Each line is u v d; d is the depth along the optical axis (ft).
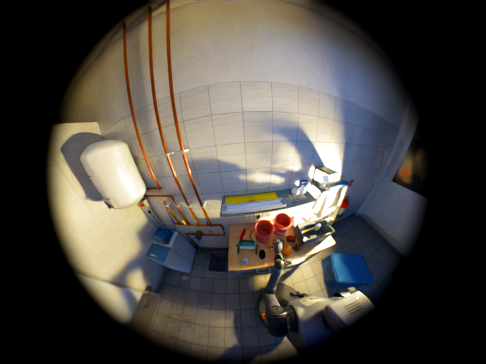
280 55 1.050
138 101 1.241
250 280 2.860
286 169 2.228
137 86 1.077
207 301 2.017
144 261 2.096
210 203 2.635
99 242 0.935
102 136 1.363
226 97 1.472
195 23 0.635
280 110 1.602
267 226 2.584
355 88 1.140
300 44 0.873
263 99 1.506
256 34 0.839
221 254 3.625
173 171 1.900
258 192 2.513
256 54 1.065
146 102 1.295
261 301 1.718
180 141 1.608
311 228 2.337
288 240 2.230
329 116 1.595
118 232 1.596
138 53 0.710
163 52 0.852
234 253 2.176
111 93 0.949
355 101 1.309
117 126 1.374
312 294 1.754
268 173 2.255
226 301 2.070
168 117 1.533
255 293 2.321
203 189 2.393
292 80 1.294
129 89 0.959
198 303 1.895
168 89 1.264
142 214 2.793
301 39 0.808
